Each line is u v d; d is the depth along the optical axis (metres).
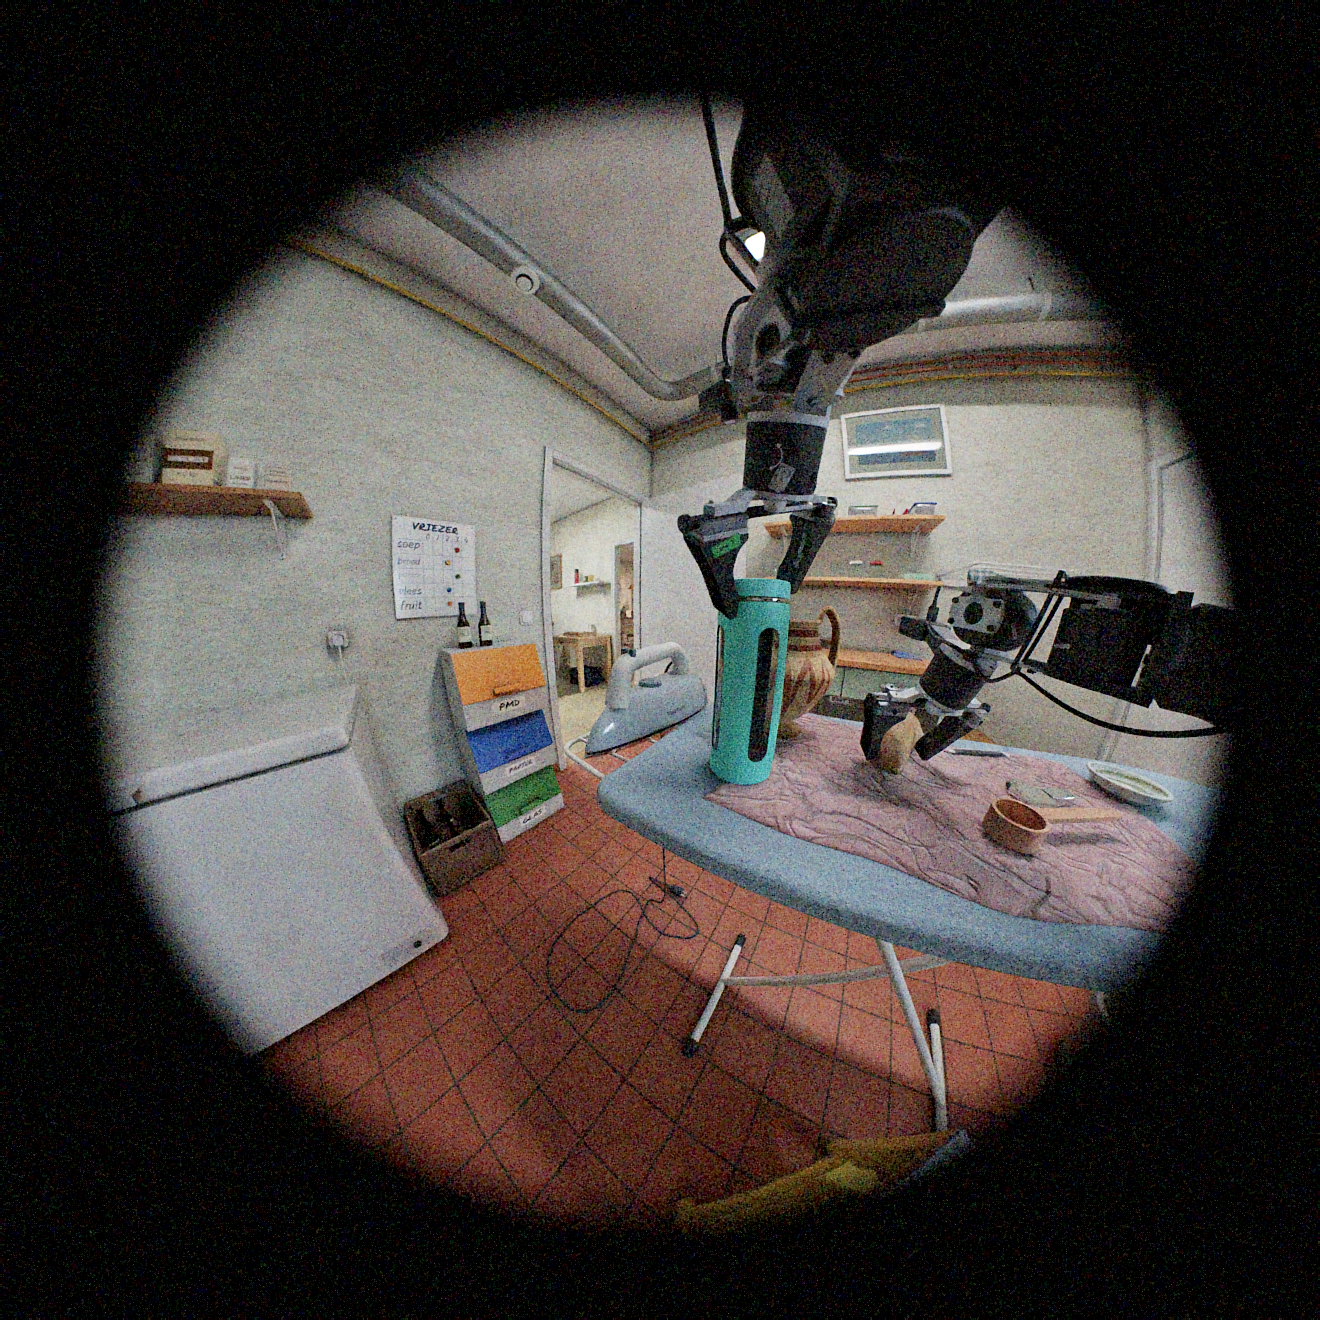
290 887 0.240
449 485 0.873
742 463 1.569
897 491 1.088
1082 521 0.533
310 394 0.362
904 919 0.099
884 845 0.155
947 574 0.949
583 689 3.398
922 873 0.123
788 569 0.240
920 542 1.082
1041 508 0.653
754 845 0.178
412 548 0.808
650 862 0.972
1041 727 0.794
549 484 1.275
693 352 1.086
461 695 0.834
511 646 1.041
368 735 0.635
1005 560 0.828
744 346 0.076
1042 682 0.782
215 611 0.308
